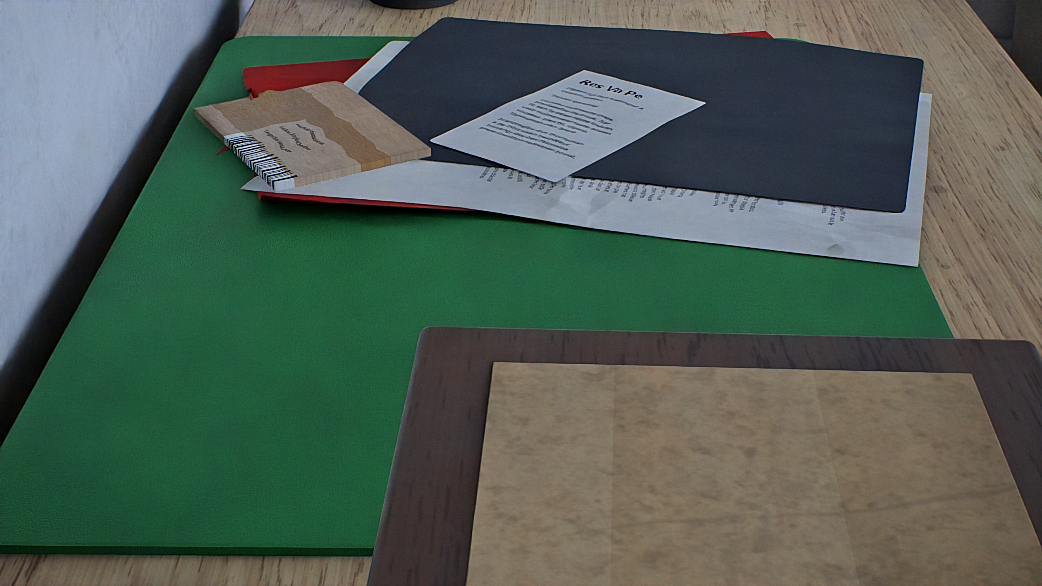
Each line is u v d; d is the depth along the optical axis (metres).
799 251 0.639
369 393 0.542
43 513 0.480
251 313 0.593
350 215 0.670
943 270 0.633
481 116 0.765
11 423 0.581
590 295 0.606
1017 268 0.634
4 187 0.572
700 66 0.831
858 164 0.715
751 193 0.687
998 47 0.874
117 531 0.472
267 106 0.771
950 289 0.618
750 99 0.788
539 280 0.617
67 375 0.553
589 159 0.719
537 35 0.880
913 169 0.713
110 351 0.568
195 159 0.724
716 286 0.613
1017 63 2.954
